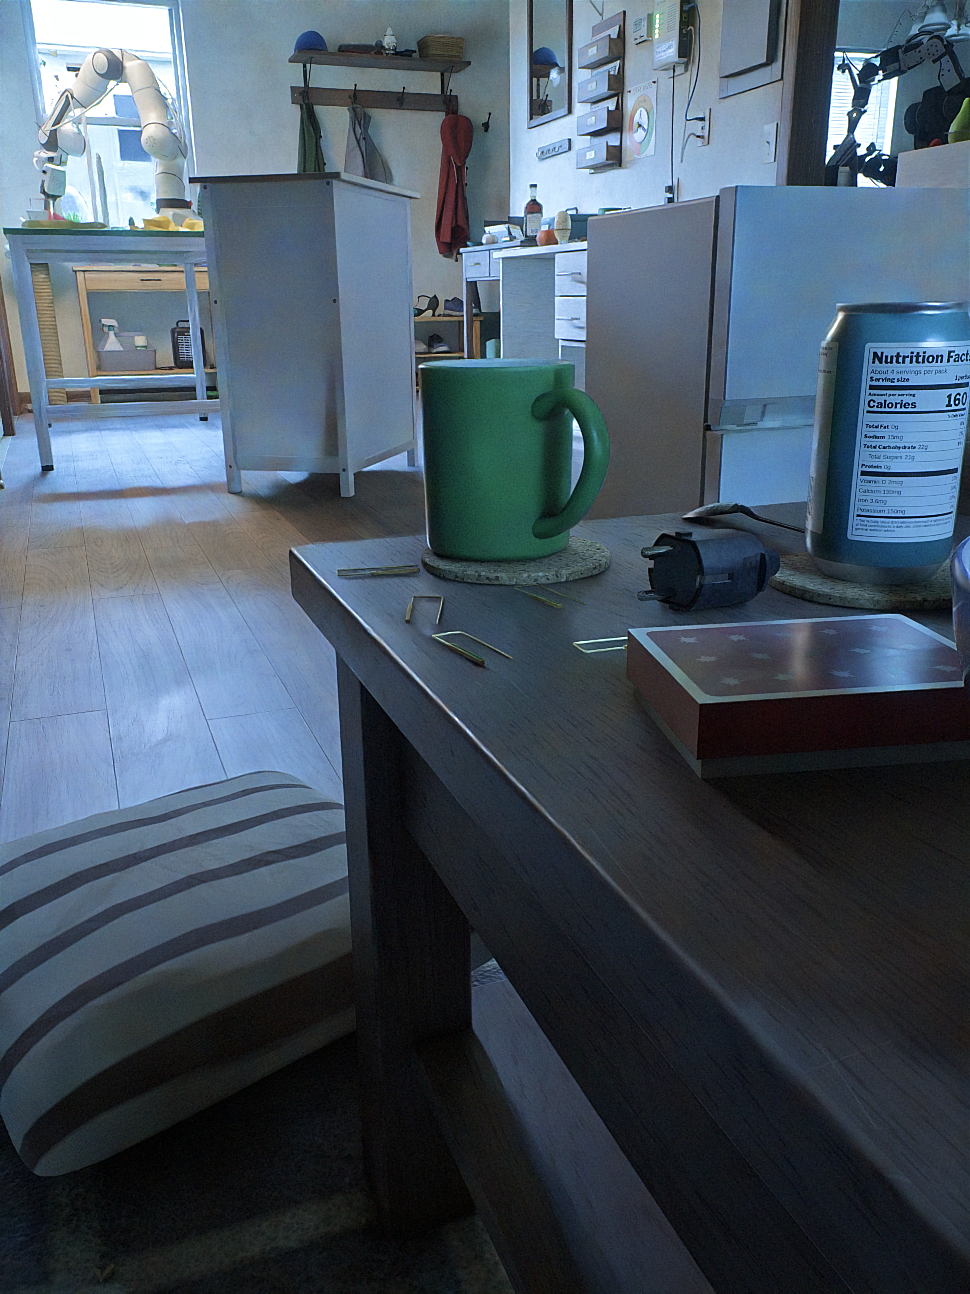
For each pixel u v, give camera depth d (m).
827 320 1.902
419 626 0.468
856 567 0.499
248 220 3.180
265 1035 0.774
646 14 4.140
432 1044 0.654
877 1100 0.191
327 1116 0.798
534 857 0.306
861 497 0.488
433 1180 0.690
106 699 1.654
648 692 0.356
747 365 1.874
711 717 0.309
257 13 6.116
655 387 2.094
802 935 0.239
